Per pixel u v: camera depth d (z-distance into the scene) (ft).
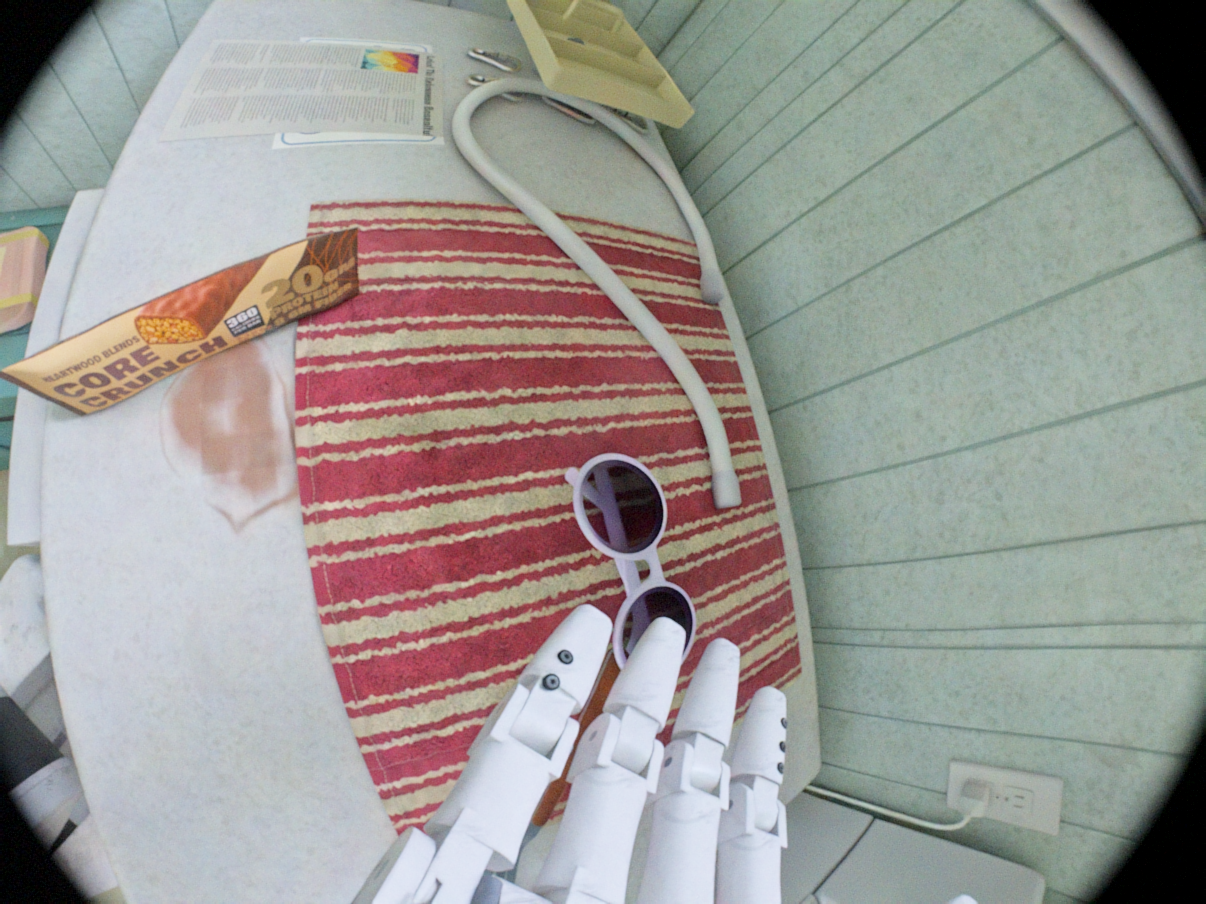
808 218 1.213
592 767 0.208
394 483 0.662
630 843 0.165
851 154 0.992
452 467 0.717
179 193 0.520
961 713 0.841
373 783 0.515
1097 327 0.510
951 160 0.721
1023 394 0.713
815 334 1.297
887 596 1.130
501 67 1.039
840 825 1.000
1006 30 0.448
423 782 0.547
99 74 0.665
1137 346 0.435
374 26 0.847
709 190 1.577
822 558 1.367
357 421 0.651
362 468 0.640
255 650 0.489
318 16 0.749
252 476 0.551
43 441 0.345
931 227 0.846
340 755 0.506
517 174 0.958
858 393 1.189
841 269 1.155
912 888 0.611
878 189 0.955
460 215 0.835
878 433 1.142
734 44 1.206
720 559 0.957
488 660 0.665
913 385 1.013
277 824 0.406
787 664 0.999
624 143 1.222
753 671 0.937
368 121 0.775
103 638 0.348
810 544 1.413
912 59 0.686
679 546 0.908
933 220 0.833
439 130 0.872
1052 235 0.553
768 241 1.391
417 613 0.630
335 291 0.615
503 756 0.180
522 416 0.802
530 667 0.248
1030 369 0.685
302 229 0.662
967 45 0.542
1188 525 0.362
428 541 0.668
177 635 0.423
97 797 0.264
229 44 0.589
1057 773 0.535
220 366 0.547
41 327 0.378
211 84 0.561
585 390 0.883
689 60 1.442
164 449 0.473
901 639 1.072
